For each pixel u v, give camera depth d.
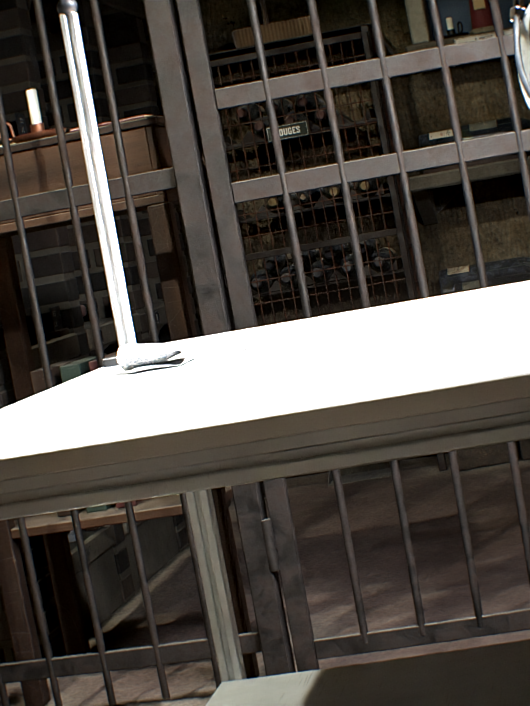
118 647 4.190
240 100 3.404
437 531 4.948
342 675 2.653
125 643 4.221
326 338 2.187
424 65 3.337
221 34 6.428
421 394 1.389
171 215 3.590
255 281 6.071
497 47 3.311
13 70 4.639
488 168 5.986
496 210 6.322
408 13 6.092
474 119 6.307
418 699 2.443
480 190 6.327
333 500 5.835
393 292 6.414
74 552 4.337
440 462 6.035
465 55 3.322
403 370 1.581
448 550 4.650
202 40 3.400
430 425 1.400
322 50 3.368
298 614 3.471
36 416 1.799
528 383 1.374
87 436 1.498
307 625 3.470
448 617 3.895
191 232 3.424
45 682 3.754
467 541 3.405
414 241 3.370
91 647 4.240
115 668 3.552
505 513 5.026
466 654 2.640
